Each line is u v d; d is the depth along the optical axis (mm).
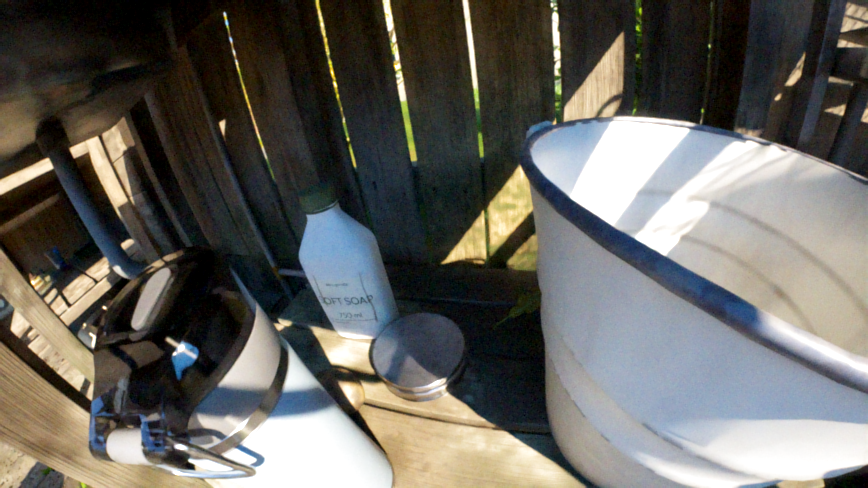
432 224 580
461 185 514
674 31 260
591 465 157
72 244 1064
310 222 292
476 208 534
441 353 299
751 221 173
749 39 167
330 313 351
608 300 82
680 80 298
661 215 241
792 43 182
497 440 241
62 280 683
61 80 128
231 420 77
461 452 237
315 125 429
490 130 439
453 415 273
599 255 78
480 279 449
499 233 551
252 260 833
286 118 397
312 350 369
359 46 399
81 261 799
